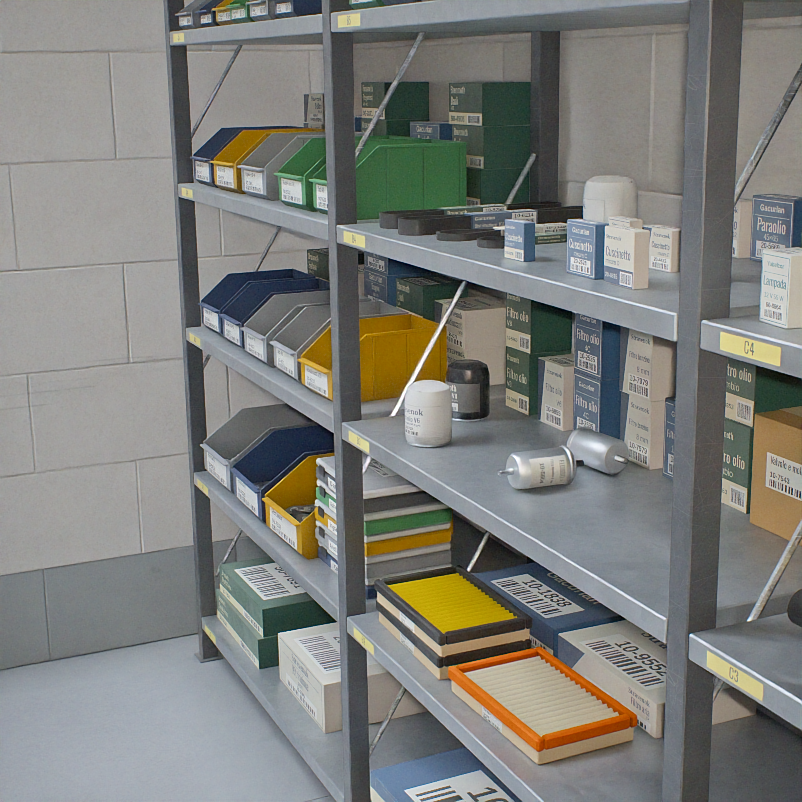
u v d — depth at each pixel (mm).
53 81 3142
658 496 1905
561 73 2401
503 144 2409
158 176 3289
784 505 1718
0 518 3308
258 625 3105
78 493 3376
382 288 2872
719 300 1373
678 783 1496
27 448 3298
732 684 1384
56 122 3164
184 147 3130
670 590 1467
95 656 3465
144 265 3322
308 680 2853
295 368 2613
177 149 3124
